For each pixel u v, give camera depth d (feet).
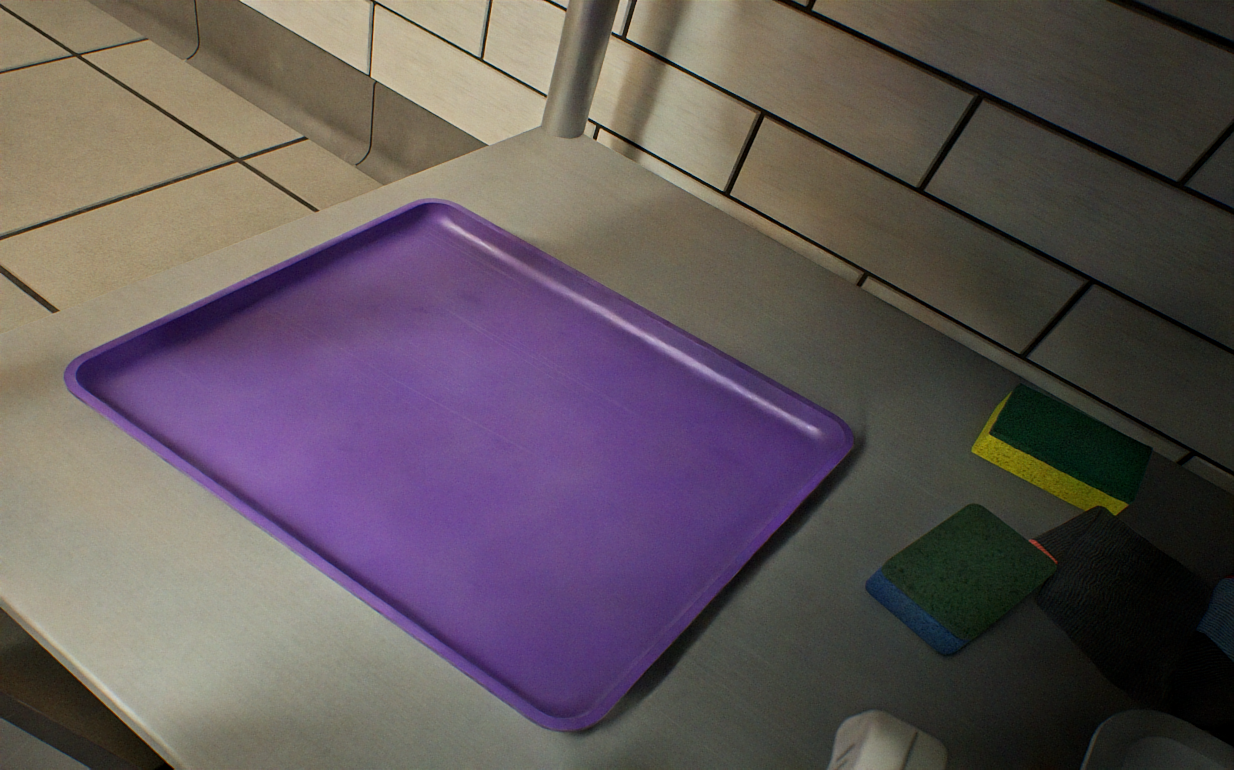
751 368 2.237
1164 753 1.495
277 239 2.332
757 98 2.769
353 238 2.295
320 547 1.755
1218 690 1.875
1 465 1.761
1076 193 2.394
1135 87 2.182
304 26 3.762
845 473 2.158
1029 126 2.369
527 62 3.198
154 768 2.219
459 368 2.135
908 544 2.050
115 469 1.802
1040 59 2.266
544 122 2.885
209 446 1.863
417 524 1.832
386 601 1.695
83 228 3.397
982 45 2.324
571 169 2.785
